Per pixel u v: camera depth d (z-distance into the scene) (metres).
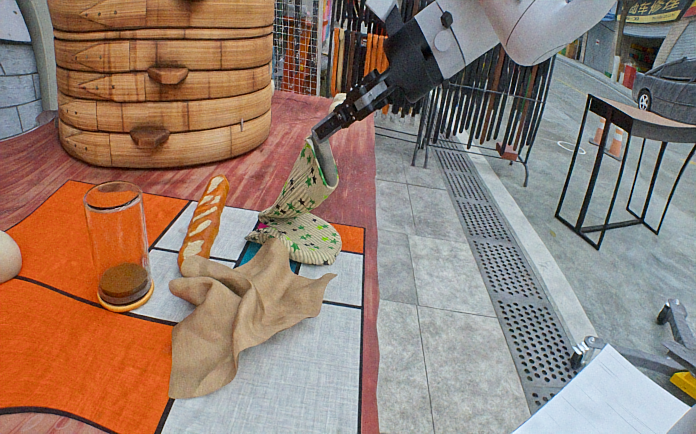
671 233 2.693
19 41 1.302
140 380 0.350
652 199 3.322
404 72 0.436
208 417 0.333
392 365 1.354
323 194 0.502
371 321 0.465
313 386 0.376
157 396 0.340
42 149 0.744
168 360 0.376
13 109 1.302
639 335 1.600
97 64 0.616
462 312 1.645
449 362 1.400
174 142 0.709
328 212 0.680
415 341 1.465
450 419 1.200
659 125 2.075
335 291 0.499
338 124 0.488
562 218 2.536
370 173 0.857
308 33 3.827
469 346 1.480
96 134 0.667
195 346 0.381
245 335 0.353
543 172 3.352
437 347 1.454
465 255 2.030
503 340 1.530
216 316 0.387
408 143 3.525
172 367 0.369
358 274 0.536
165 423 0.318
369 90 0.456
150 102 0.667
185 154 0.728
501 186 2.927
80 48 0.612
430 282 1.790
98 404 0.312
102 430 0.293
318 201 0.518
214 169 0.765
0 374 0.317
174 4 0.621
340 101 1.154
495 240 2.211
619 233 2.529
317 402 0.362
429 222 2.287
